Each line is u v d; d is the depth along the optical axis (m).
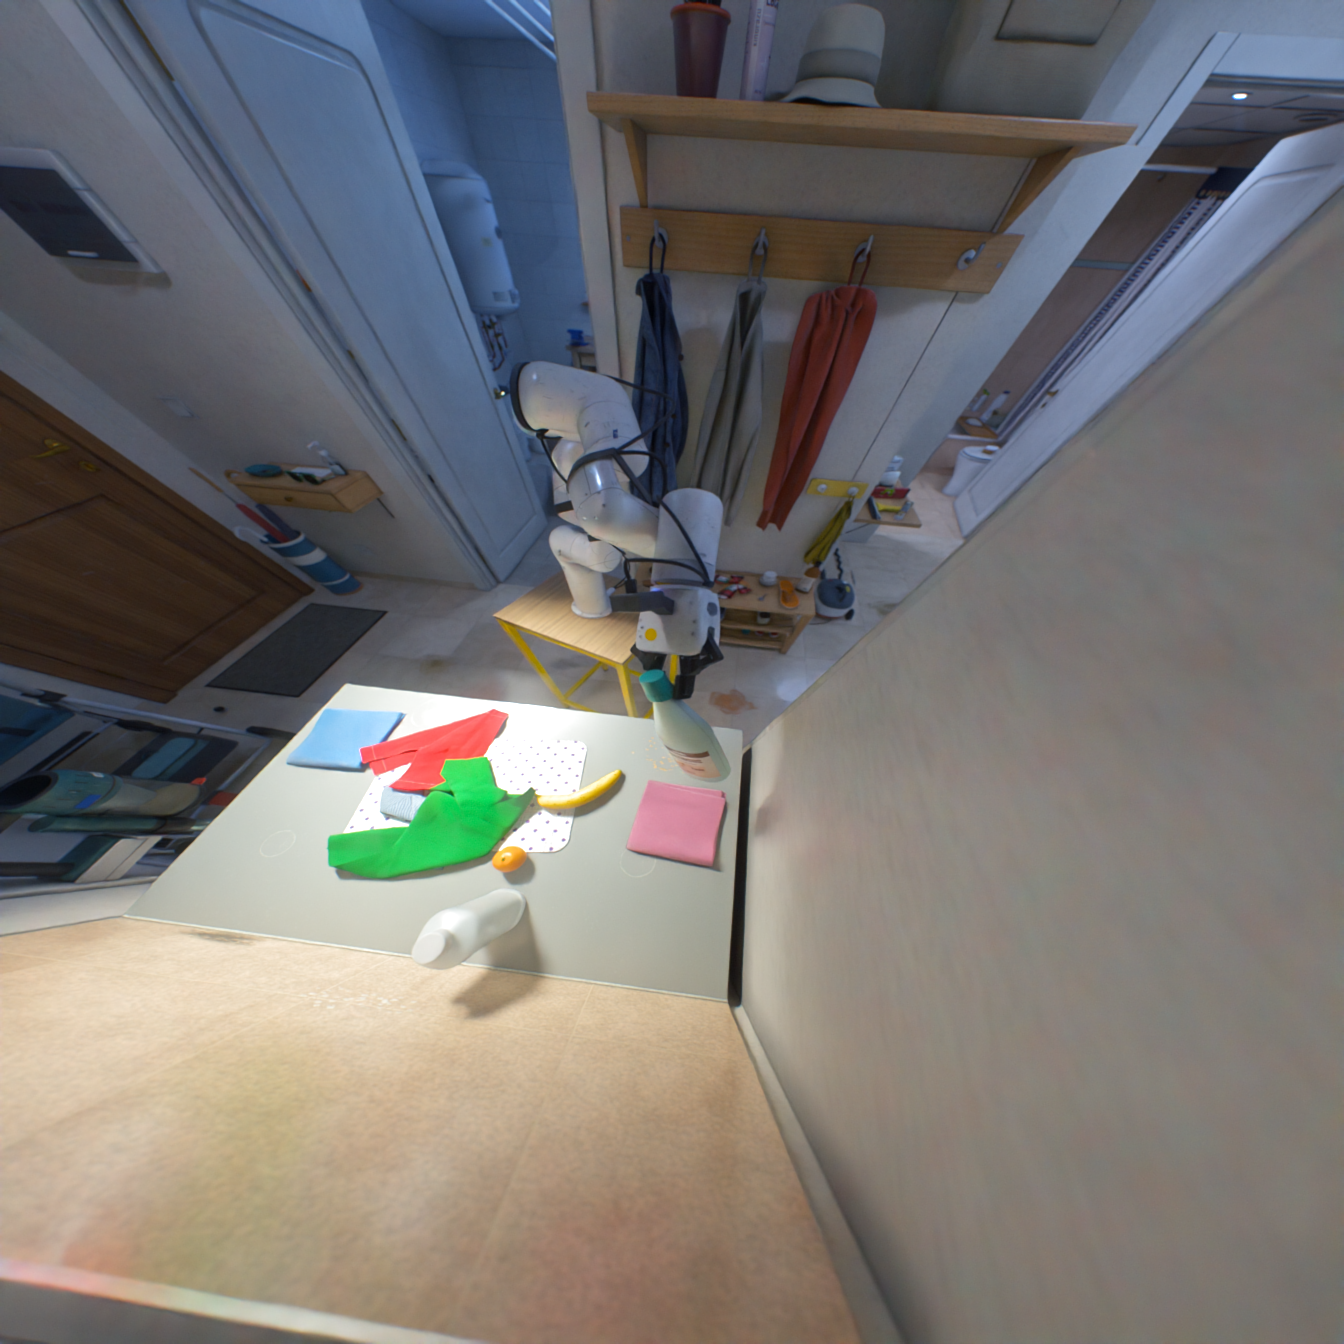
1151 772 0.130
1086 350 2.782
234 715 1.655
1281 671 0.106
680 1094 0.318
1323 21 1.067
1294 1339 0.085
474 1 1.953
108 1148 0.215
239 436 1.467
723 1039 0.413
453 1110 0.272
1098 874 0.140
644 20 0.617
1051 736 0.167
